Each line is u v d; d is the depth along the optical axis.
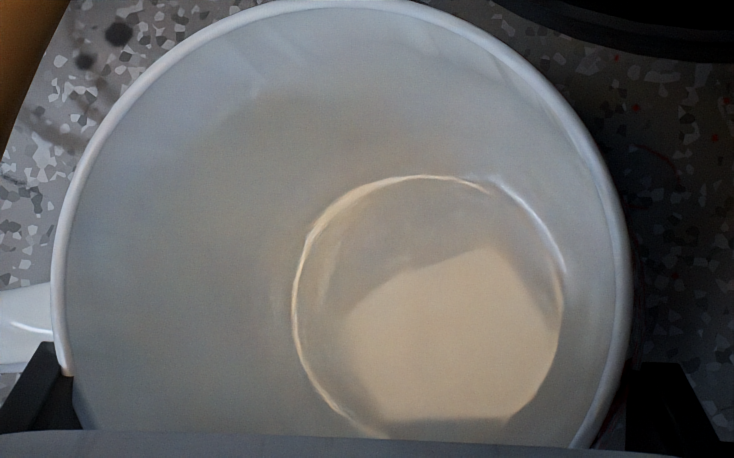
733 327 0.302
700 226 0.307
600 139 0.316
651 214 0.310
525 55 0.324
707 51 0.301
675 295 0.306
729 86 0.312
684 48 0.301
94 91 0.347
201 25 0.344
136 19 0.348
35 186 0.345
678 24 0.294
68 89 0.348
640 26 0.296
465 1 0.330
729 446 0.230
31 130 0.349
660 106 0.314
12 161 0.348
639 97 0.316
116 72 0.346
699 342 0.303
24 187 0.346
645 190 0.311
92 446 0.179
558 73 0.321
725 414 0.298
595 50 0.320
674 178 0.311
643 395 0.231
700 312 0.304
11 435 0.183
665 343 0.304
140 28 0.347
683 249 0.307
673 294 0.306
